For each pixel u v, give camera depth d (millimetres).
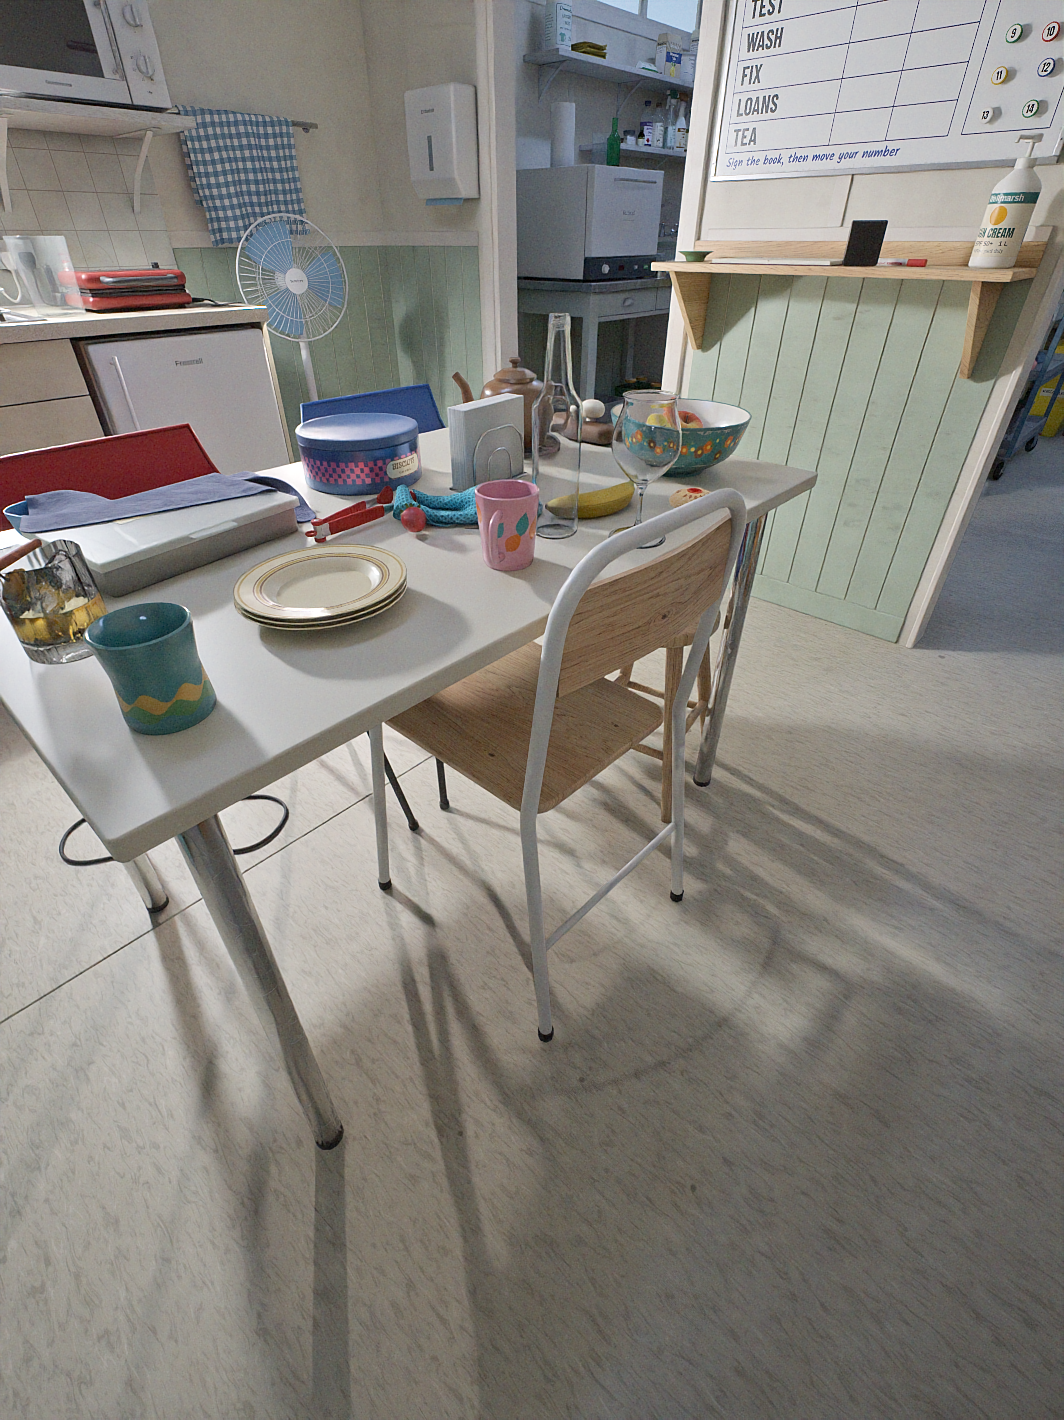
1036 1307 812
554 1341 788
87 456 1122
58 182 2049
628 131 3458
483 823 1483
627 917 1278
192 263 2396
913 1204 899
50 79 1696
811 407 1996
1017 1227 878
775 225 1857
